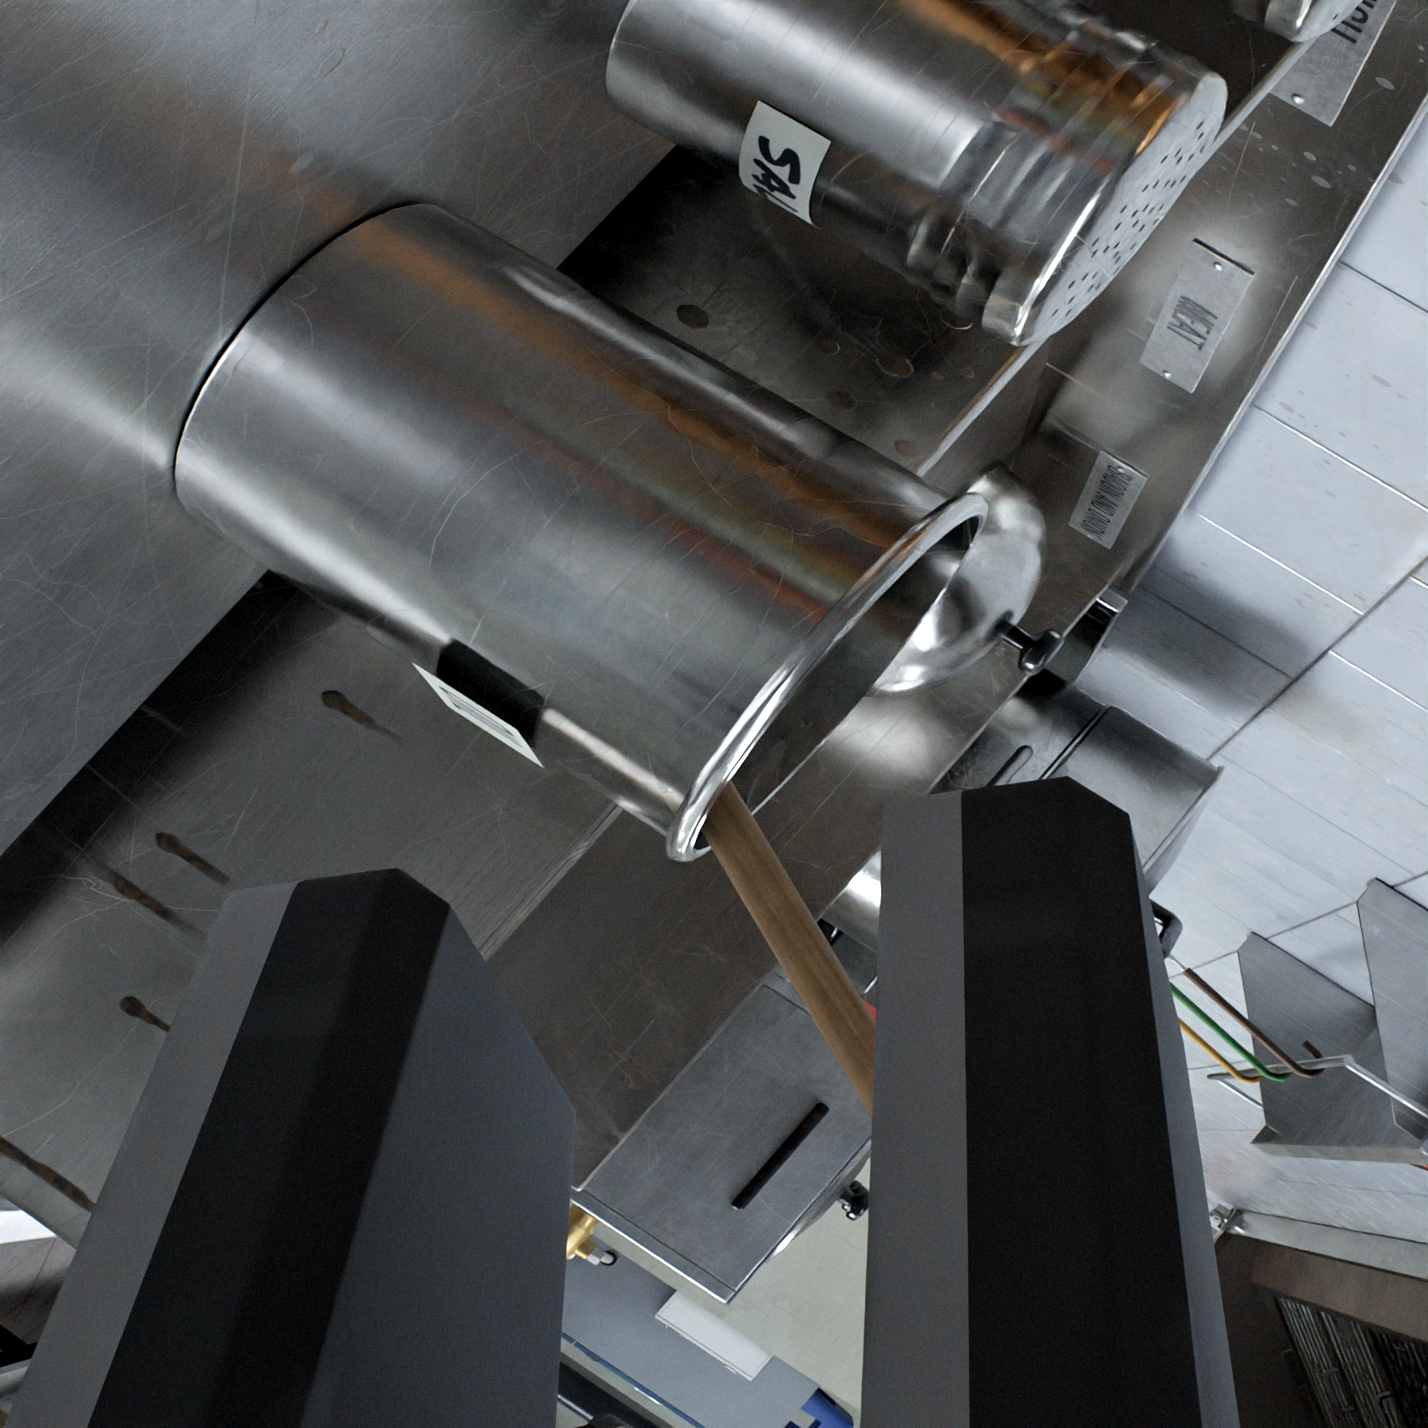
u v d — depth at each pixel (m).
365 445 0.361
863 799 1.372
